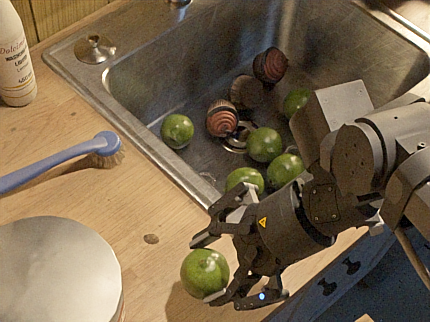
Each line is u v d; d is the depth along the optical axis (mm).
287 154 950
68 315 598
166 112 1053
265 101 1073
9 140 809
